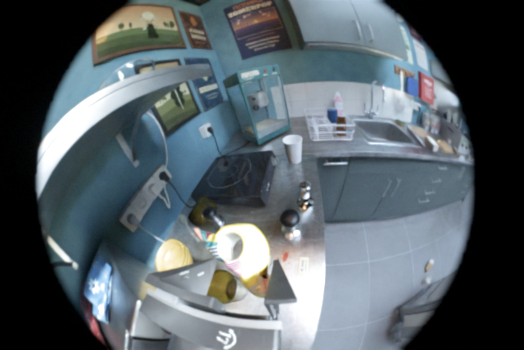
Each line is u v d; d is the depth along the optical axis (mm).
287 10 370
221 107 913
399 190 621
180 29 342
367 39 241
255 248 141
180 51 439
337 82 731
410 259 514
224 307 62
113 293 74
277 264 124
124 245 283
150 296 52
